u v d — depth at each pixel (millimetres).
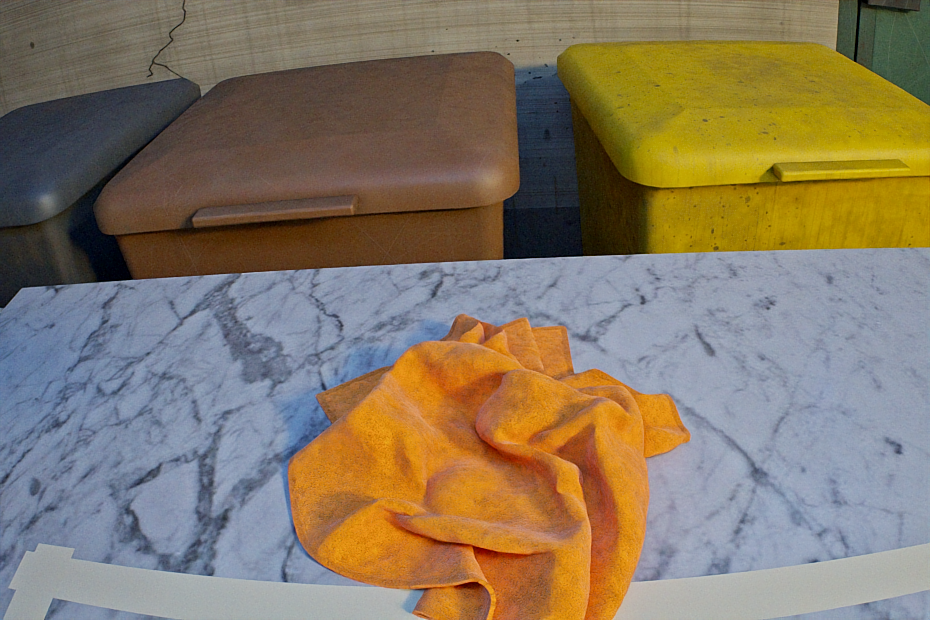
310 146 775
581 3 1247
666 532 386
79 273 912
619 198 890
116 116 1016
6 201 814
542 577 342
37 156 890
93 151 914
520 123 1384
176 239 782
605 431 404
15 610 346
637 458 409
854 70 951
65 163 868
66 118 1045
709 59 977
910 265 596
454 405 479
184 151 805
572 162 1422
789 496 396
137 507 422
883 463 405
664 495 409
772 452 428
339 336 569
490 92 906
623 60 986
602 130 839
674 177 737
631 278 609
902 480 391
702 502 401
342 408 492
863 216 801
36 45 1301
